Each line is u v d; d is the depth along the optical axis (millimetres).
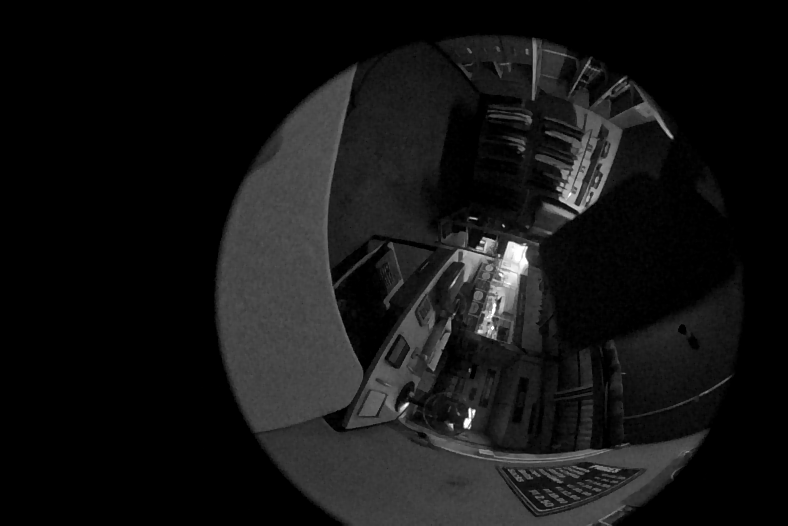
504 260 12719
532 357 4624
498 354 5357
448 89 426
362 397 285
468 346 5546
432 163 1110
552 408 3437
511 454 559
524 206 2261
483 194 2373
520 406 3454
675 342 391
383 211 887
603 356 993
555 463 389
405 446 340
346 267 744
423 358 622
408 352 579
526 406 3481
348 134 237
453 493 146
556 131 988
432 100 458
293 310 64
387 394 436
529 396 3702
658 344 557
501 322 8294
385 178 724
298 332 70
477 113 1096
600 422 626
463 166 1750
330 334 118
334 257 617
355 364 169
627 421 509
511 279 11056
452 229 2188
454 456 408
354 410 242
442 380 5323
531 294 6739
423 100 403
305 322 80
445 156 1225
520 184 2176
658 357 517
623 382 785
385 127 401
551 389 3880
